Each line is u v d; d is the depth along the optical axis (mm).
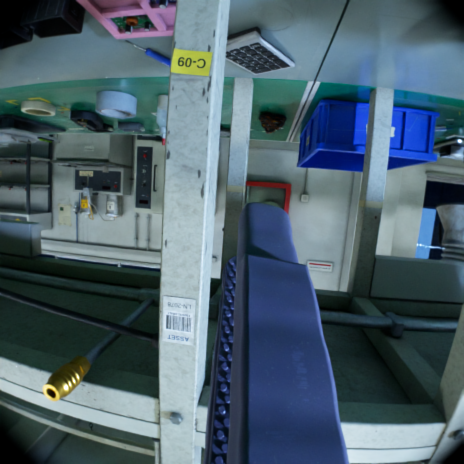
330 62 451
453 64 379
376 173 552
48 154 3502
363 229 570
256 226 118
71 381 236
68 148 2951
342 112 629
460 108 554
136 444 743
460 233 829
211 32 206
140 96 709
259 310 79
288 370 66
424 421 238
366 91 555
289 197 3074
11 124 914
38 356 298
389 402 317
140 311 402
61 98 729
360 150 624
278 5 313
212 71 210
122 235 3593
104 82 608
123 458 2137
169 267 237
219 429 89
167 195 228
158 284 643
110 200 3314
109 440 744
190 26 207
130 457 2160
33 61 478
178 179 225
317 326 79
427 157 607
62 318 465
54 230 3705
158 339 262
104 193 3310
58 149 2966
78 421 2455
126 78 583
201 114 216
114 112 756
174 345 246
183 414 257
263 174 3282
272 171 3265
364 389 343
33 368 277
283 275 92
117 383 275
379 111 534
